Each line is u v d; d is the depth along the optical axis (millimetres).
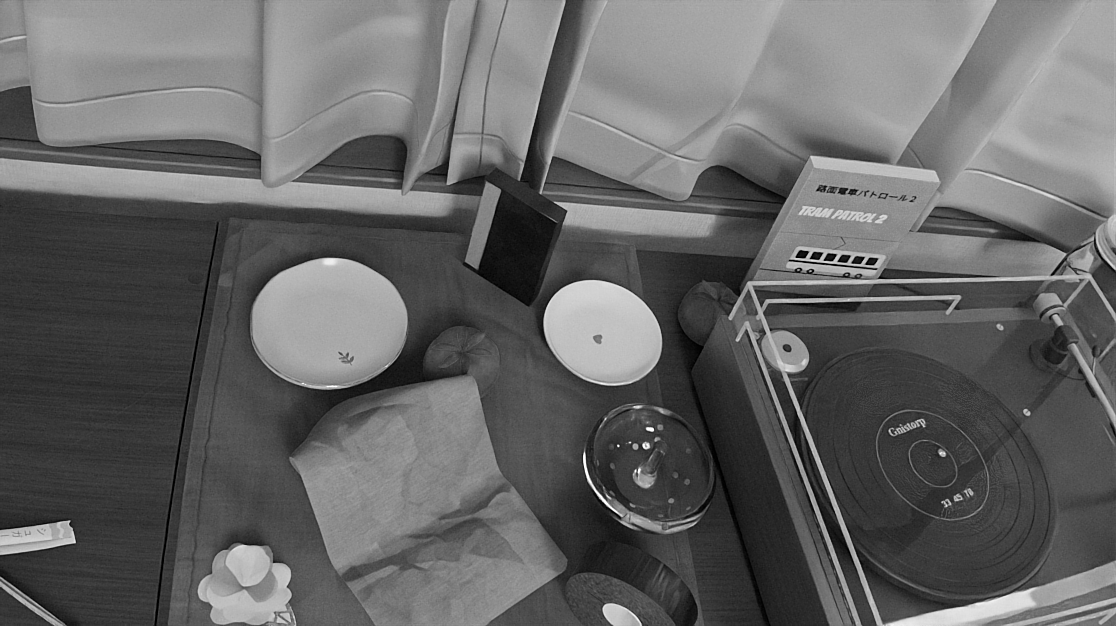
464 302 900
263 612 678
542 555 744
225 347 818
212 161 931
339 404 787
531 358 875
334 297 866
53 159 902
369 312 864
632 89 950
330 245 911
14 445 721
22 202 949
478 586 714
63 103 853
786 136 1011
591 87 963
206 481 738
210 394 787
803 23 950
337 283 876
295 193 979
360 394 815
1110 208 1050
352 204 998
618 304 925
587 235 1066
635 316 919
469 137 930
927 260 1154
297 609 689
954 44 889
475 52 883
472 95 904
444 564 721
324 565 715
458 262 930
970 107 980
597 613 705
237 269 872
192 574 689
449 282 912
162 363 797
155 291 841
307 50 833
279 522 729
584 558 704
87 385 769
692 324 905
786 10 943
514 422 828
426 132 887
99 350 792
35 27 804
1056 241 1087
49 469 716
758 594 773
